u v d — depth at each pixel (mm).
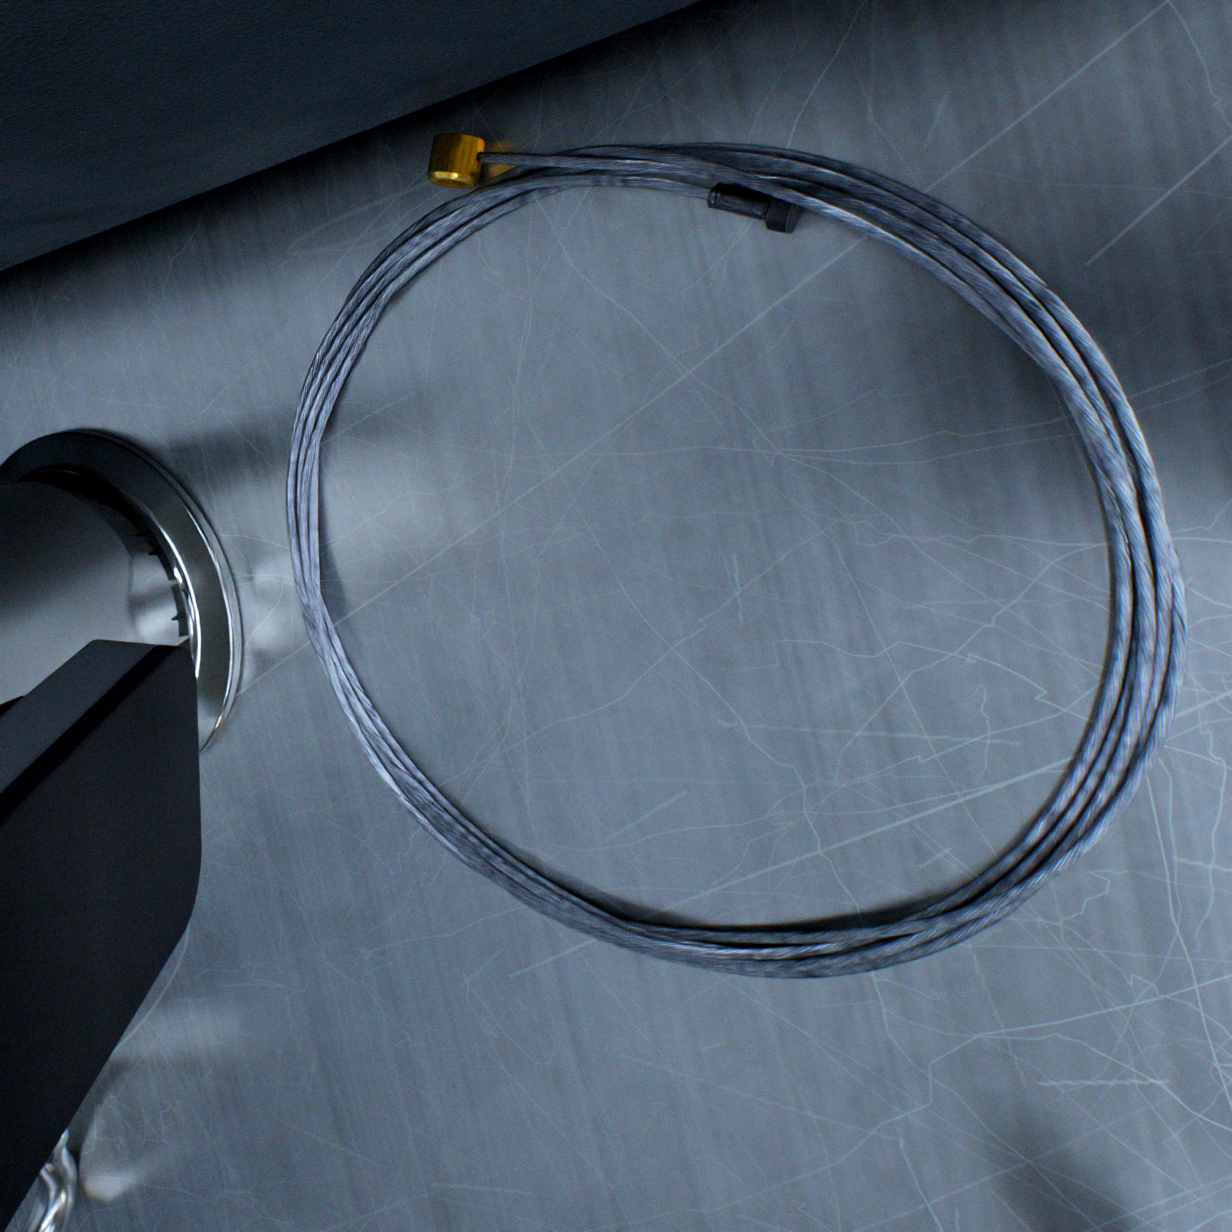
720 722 168
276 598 211
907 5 142
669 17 158
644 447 169
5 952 69
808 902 165
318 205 194
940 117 142
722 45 154
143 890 89
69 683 88
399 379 190
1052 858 145
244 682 219
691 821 173
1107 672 141
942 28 140
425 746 198
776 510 160
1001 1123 155
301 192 195
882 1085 163
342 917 214
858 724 158
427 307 185
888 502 151
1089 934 146
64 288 230
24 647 190
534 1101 196
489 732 190
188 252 211
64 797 76
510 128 173
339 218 192
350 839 210
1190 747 137
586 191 168
